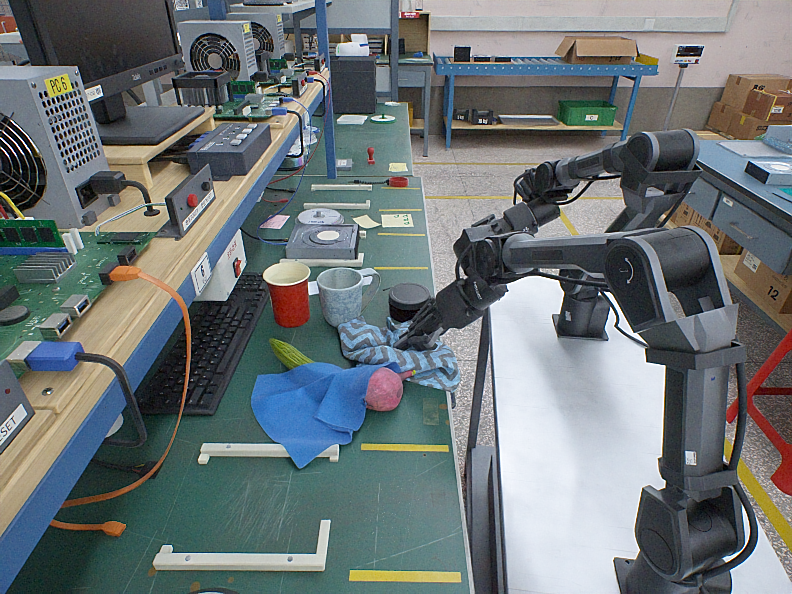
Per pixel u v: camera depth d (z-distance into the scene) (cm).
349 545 61.0
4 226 44.7
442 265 283.2
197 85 95.7
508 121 484.9
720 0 458.3
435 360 83.7
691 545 47.8
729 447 172.7
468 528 132.6
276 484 68.3
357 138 219.6
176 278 47.9
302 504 65.7
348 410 78.2
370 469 70.5
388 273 117.9
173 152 79.6
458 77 494.8
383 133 227.0
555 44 478.5
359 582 57.2
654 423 80.6
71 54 57.8
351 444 74.3
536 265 63.3
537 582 59.1
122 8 68.5
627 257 46.1
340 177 175.7
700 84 497.3
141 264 47.0
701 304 46.5
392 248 129.0
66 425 31.9
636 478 71.6
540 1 459.3
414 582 57.2
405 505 65.7
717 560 49.5
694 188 206.6
